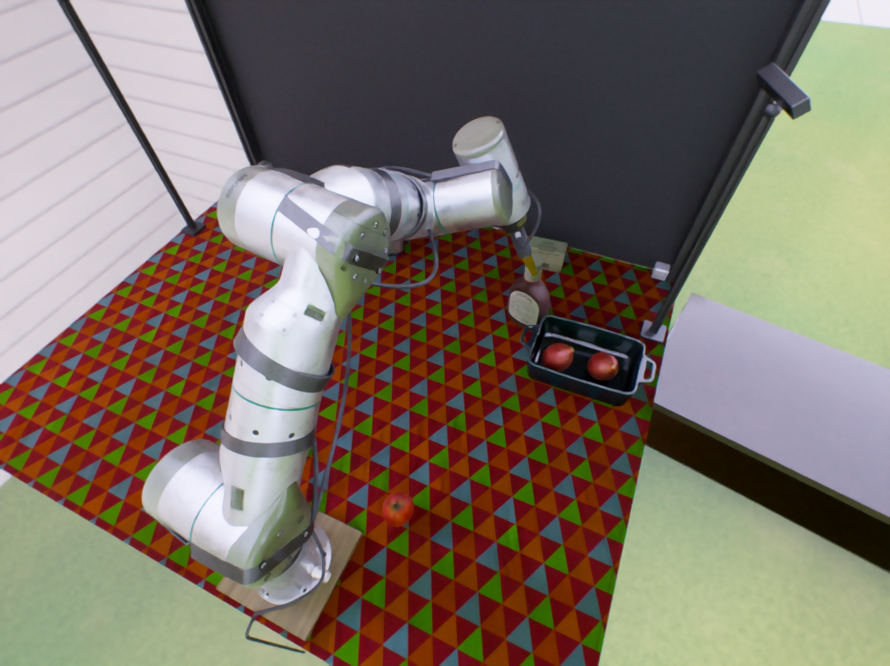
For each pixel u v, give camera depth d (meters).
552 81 1.135
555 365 1.139
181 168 2.102
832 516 1.661
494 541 0.958
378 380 1.204
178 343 1.298
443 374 1.209
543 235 1.493
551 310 1.329
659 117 1.095
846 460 1.496
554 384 1.156
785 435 1.553
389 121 1.416
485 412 1.138
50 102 1.722
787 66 0.898
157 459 1.090
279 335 0.489
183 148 1.988
